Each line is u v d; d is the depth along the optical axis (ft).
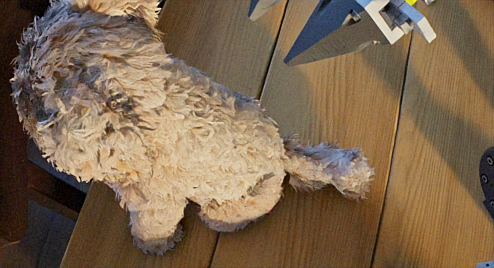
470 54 1.818
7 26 1.671
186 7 2.029
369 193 1.646
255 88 1.846
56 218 4.392
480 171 1.058
